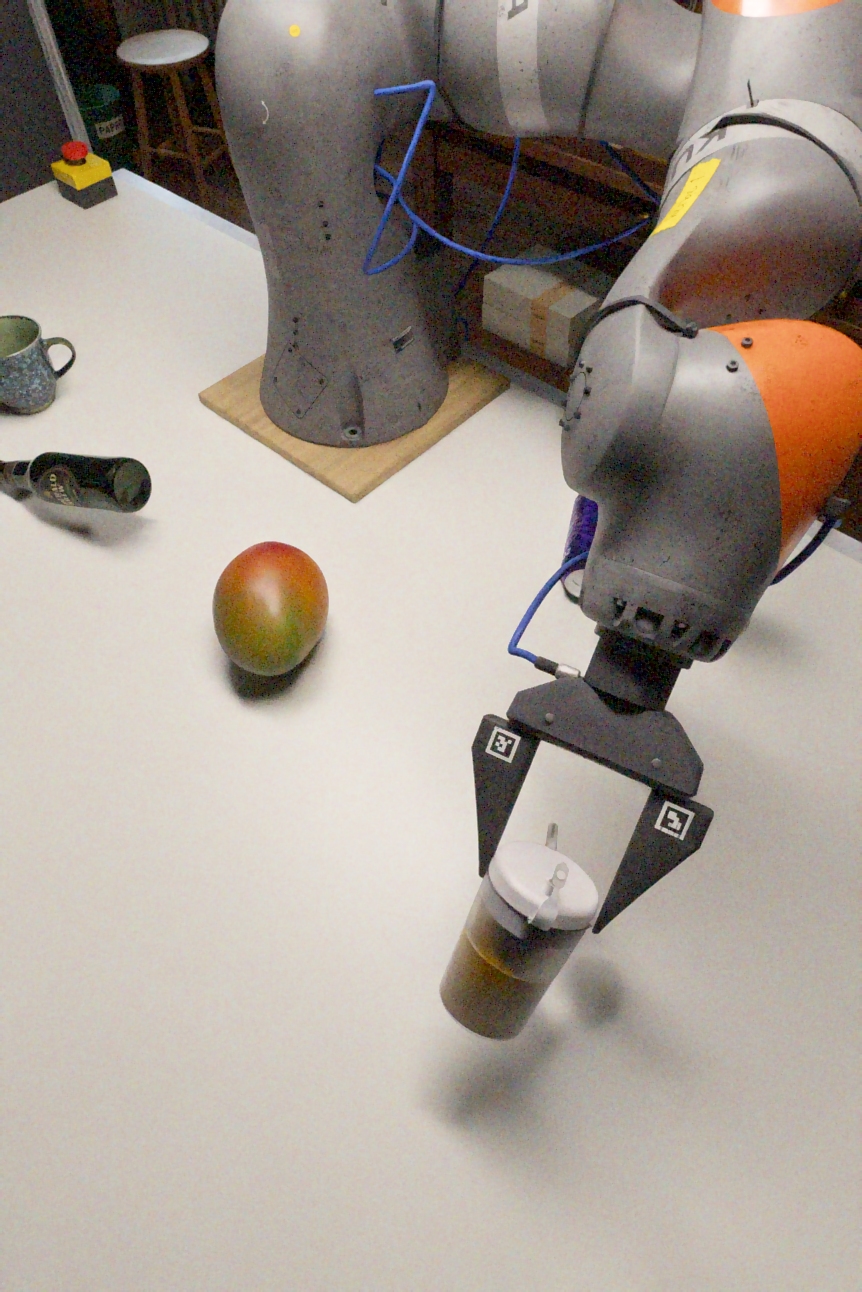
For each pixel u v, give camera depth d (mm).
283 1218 573
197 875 718
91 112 2999
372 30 728
